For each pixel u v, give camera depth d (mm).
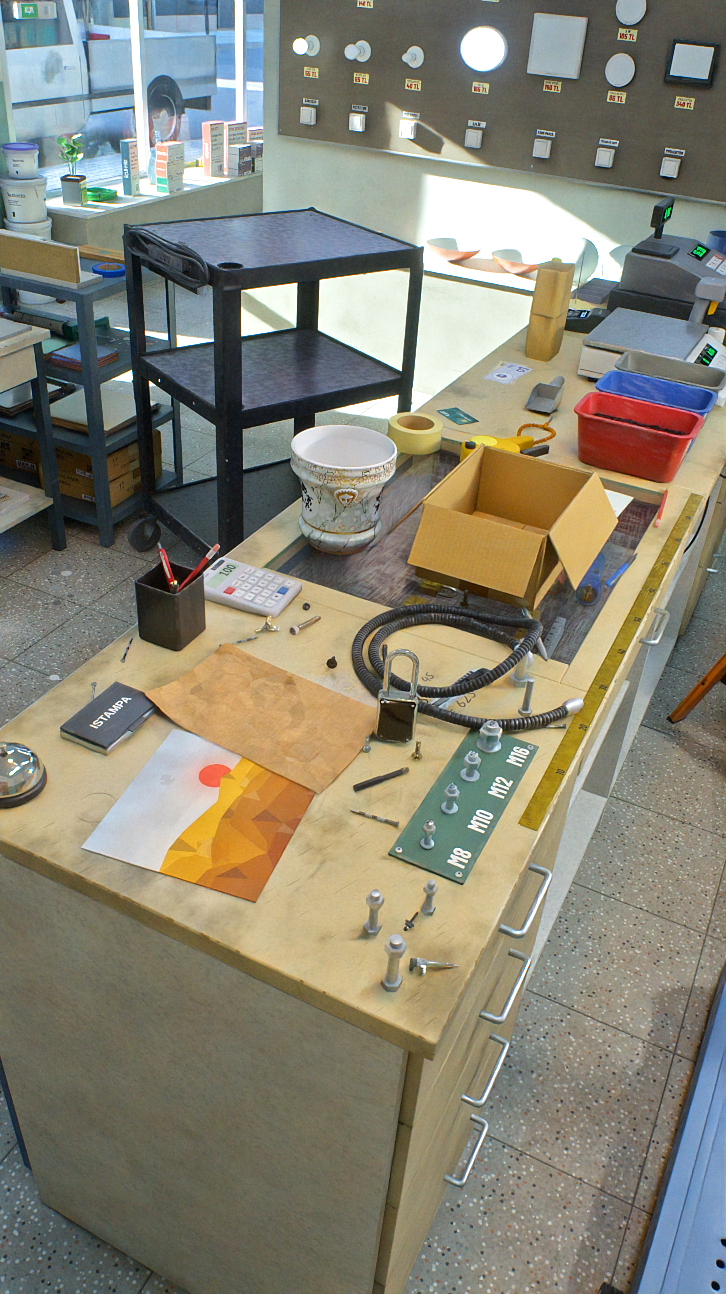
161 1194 1381
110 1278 1548
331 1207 1166
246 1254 1355
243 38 6849
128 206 5670
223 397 2663
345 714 1288
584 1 3918
